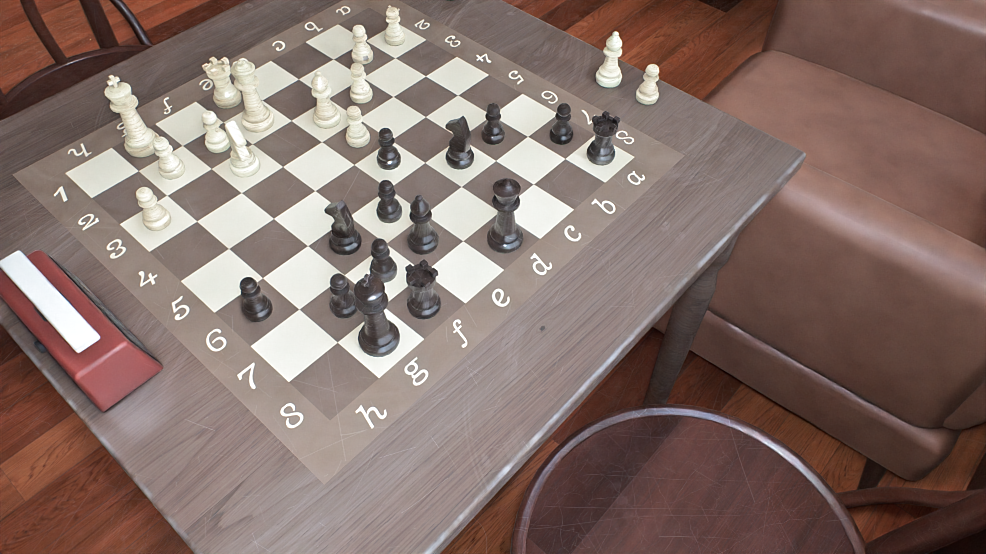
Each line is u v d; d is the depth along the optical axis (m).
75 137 0.835
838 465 1.387
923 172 1.250
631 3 2.357
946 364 1.010
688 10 2.335
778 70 1.431
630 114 0.869
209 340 0.667
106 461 1.379
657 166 0.814
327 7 1.003
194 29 0.968
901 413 1.122
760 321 1.192
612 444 0.918
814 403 1.236
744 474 0.896
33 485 1.349
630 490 0.882
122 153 0.819
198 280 0.709
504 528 1.308
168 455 0.598
